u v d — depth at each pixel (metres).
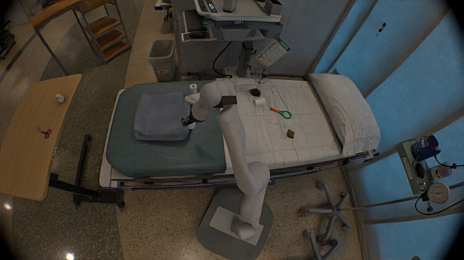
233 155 0.509
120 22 1.792
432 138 0.553
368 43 1.172
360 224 1.294
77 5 1.185
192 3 1.255
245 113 1.039
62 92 0.712
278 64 2.058
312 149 0.971
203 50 1.751
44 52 2.056
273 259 1.165
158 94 0.975
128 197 1.271
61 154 1.323
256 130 0.989
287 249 1.215
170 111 0.948
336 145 1.009
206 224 1.014
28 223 0.901
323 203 1.445
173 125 0.894
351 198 1.473
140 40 2.318
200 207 1.327
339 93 1.041
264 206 1.115
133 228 1.154
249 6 0.967
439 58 0.591
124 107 0.959
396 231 0.900
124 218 1.179
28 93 0.675
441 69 0.594
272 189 1.473
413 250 0.699
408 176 0.593
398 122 0.988
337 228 1.327
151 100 0.954
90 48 2.153
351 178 1.505
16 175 0.454
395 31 0.879
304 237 1.274
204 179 0.990
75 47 2.152
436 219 0.593
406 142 0.661
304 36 1.677
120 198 1.190
